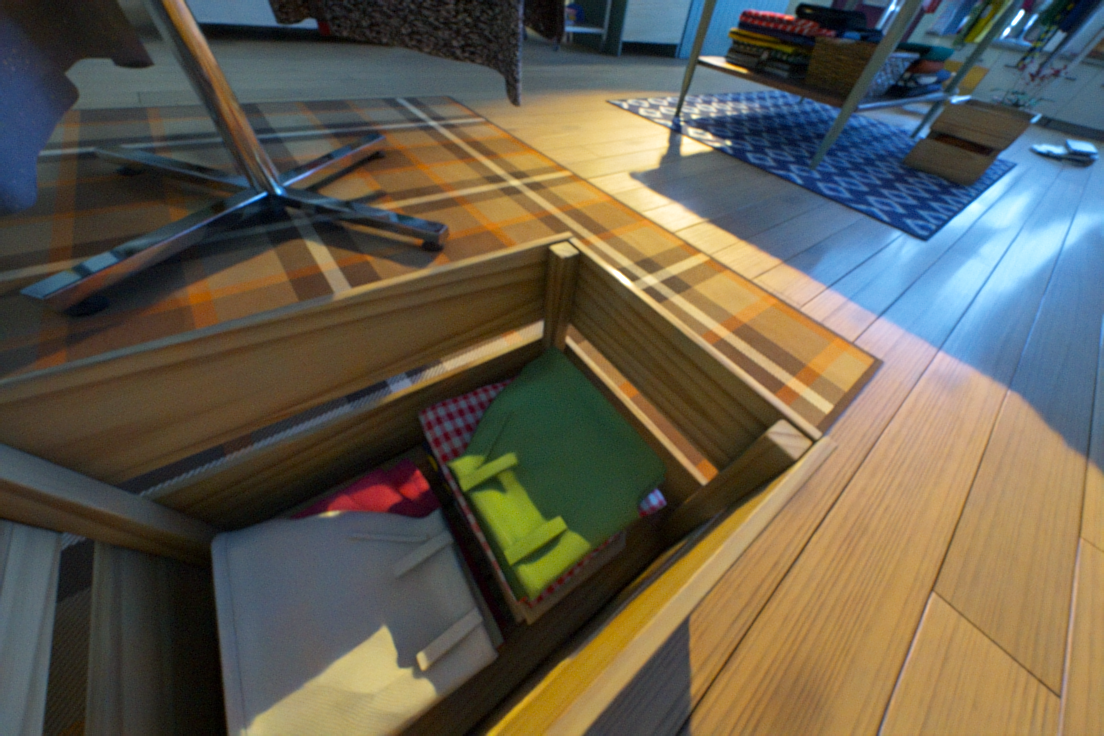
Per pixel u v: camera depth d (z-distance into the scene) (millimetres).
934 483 452
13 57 220
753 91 2241
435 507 313
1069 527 434
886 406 534
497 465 252
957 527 416
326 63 1435
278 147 855
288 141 885
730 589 343
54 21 298
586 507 248
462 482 244
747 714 284
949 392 572
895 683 311
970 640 339
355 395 428
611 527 237
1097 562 408
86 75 1026
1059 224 1217
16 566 172
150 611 225
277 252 590
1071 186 1601
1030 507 447
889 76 1215
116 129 814
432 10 347
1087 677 330
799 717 287
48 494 180
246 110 986
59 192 627
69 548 297
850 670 312
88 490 200
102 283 461
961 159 1351
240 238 603
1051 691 321
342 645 226
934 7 2327
